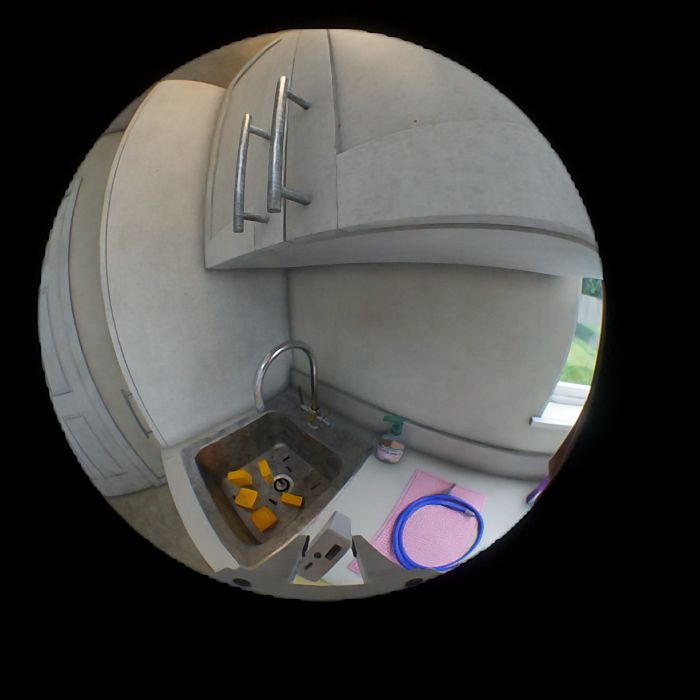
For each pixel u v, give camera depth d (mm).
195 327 442
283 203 167
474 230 84
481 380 295
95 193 294
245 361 590
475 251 147
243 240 241
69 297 301
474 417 307
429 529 171
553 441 127
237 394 574
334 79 88
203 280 442
